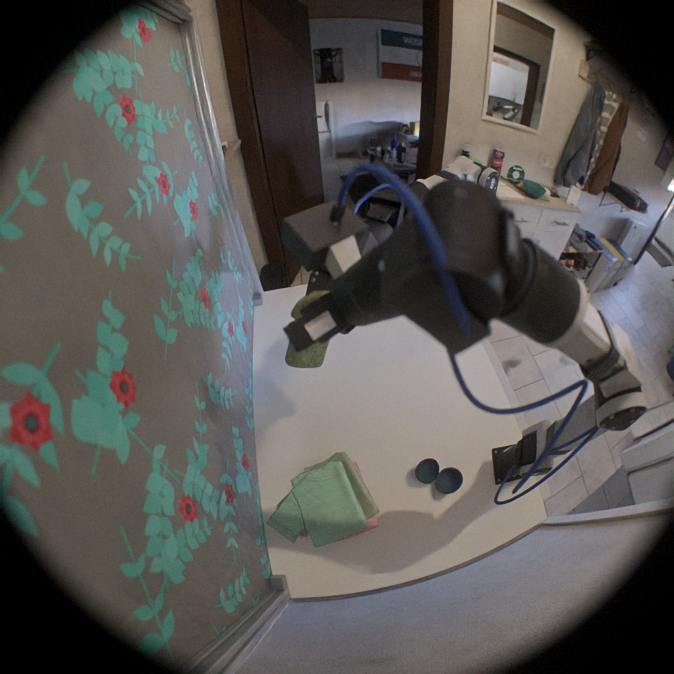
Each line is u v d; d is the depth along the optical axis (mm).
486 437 518
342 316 243
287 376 650
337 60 2430
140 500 153
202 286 419
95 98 106
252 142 908
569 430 265
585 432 212
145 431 199
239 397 519
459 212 118
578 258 1474
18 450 57
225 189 524
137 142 198
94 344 153
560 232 1128
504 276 115
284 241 242
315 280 406
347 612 527
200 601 146
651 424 891
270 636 365
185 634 96
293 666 231
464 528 395
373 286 182
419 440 534
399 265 136
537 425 369
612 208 1351
